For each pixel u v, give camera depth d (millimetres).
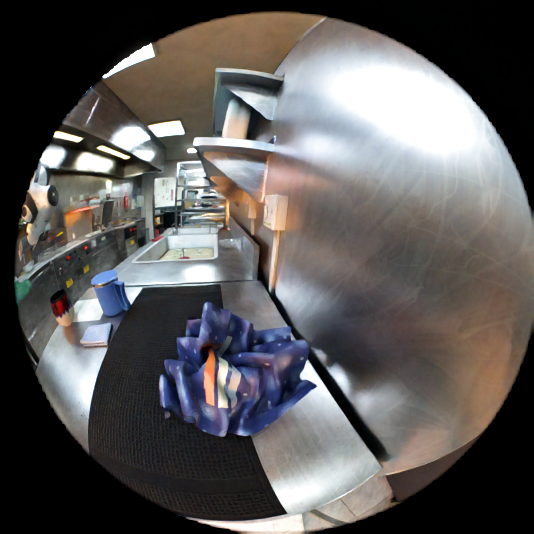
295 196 323
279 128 372
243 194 976
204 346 242
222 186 941
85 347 143
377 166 132
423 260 103
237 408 166
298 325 339
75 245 771
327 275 243
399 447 67
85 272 979
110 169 1596
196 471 62
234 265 677
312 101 202
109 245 1587
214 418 131
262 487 59
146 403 129
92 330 184
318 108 193
